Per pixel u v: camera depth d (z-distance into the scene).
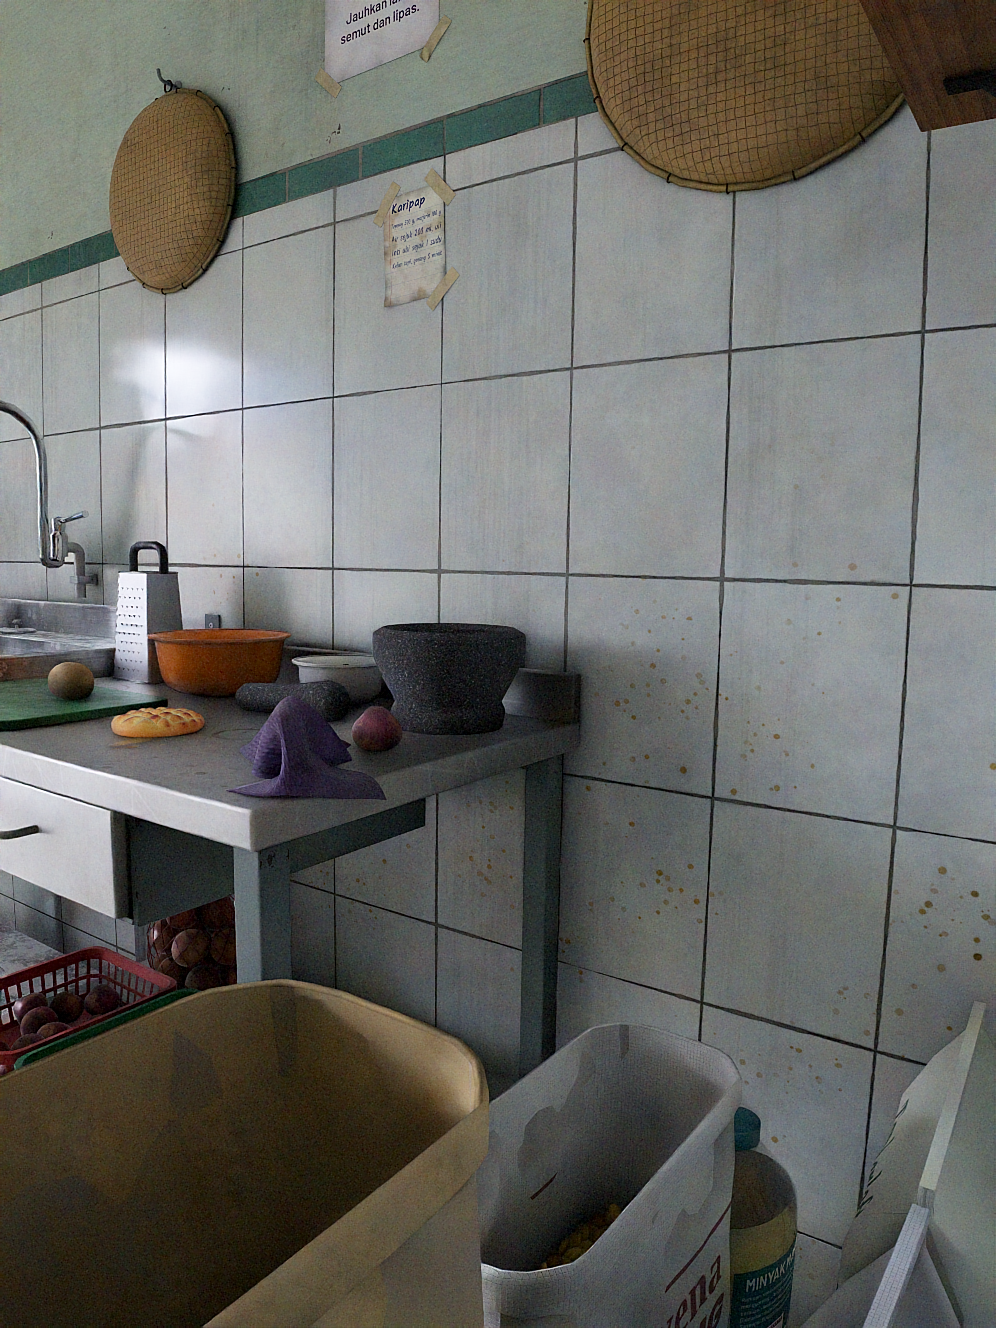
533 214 1.120
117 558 1.667
